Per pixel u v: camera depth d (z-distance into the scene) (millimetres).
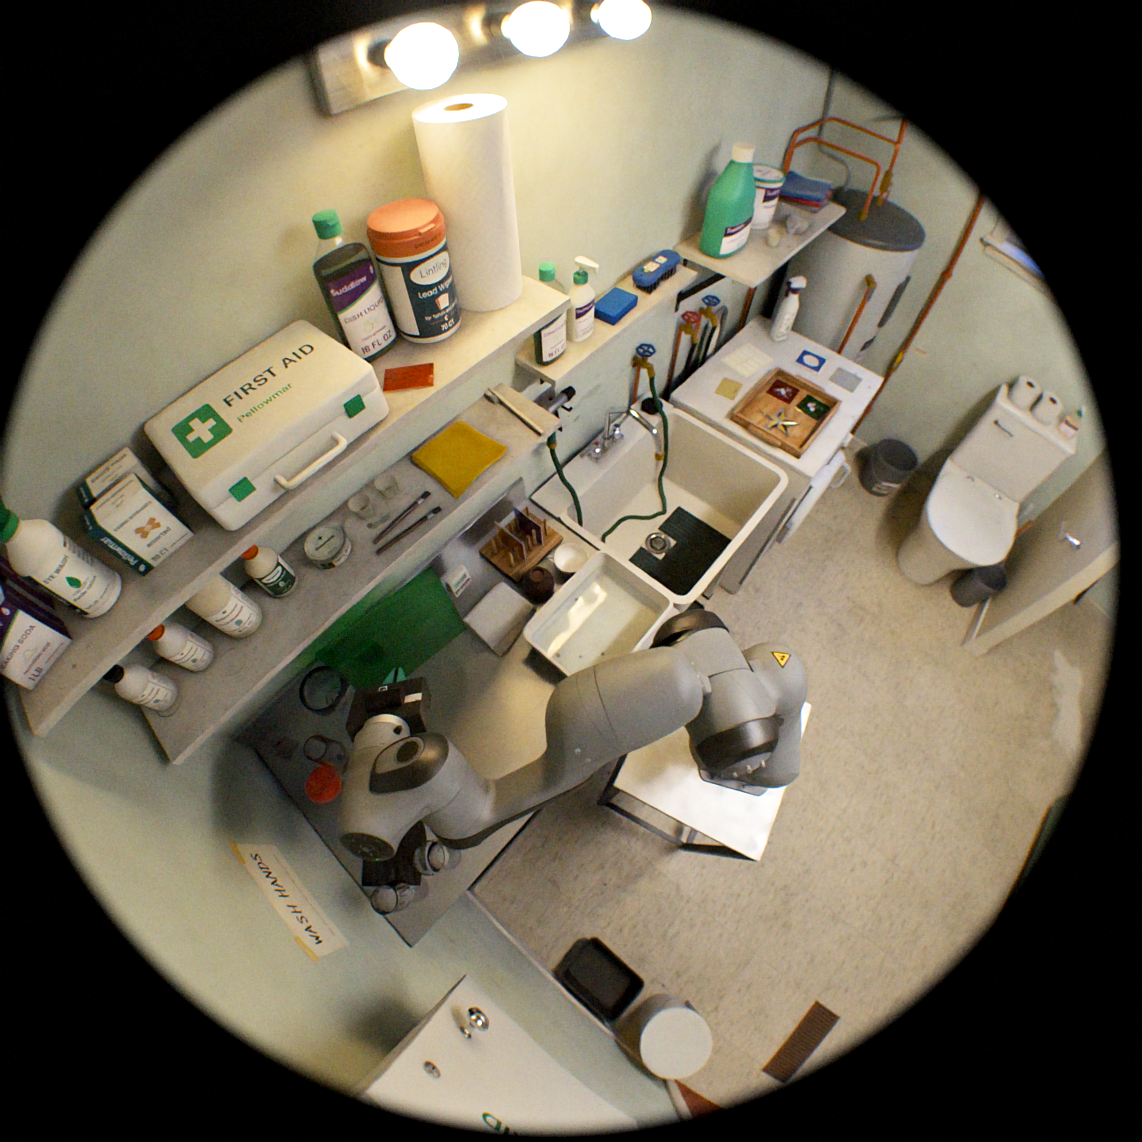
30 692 494
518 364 1133
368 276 643
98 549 592
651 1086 1242
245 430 567
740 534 1455
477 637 1325
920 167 1588
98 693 748
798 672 640
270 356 634
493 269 733
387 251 622
